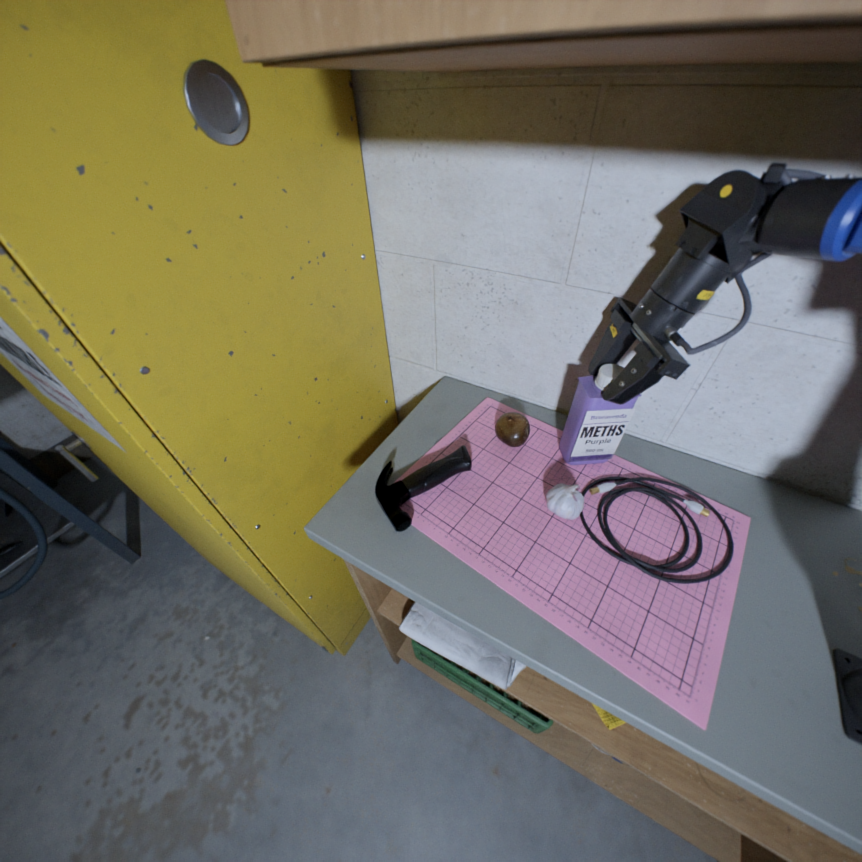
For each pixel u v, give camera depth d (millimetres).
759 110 321
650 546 464
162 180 335
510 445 584
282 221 460
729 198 310
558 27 158
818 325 398
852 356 399
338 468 771
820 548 457
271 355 520
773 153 334
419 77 438
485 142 450
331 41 206
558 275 512
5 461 975
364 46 200
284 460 619
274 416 566
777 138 326
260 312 480
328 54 220
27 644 1196
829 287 373
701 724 331
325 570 869
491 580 439
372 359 744
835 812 286
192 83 324
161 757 984
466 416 652
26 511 1006
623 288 480
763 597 416
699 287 355
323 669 1143
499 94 411
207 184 370
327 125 465
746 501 513
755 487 530
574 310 533
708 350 474
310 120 442
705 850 775
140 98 300
